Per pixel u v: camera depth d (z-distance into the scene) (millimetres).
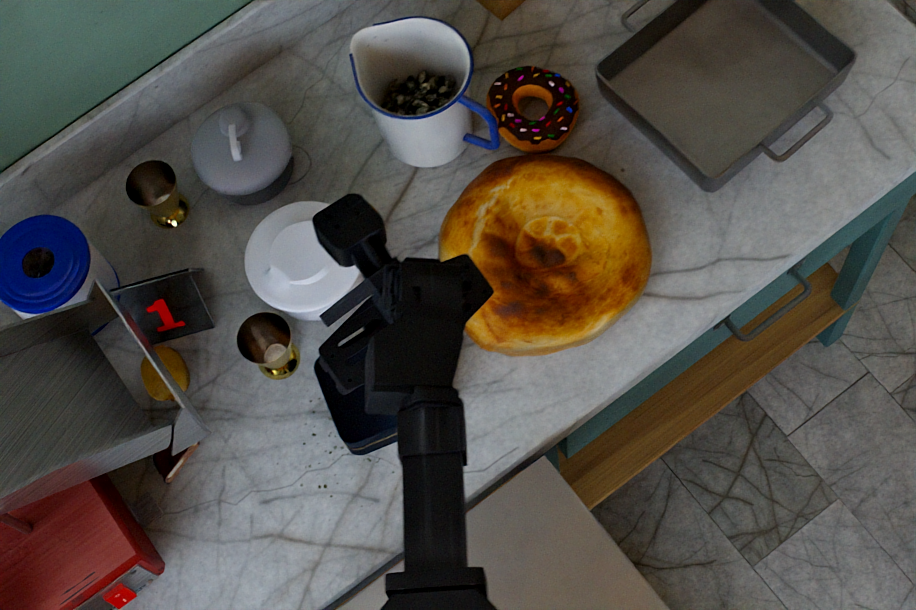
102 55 1377
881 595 2050
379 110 1352
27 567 1260
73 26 1315
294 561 1334
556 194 1405
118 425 1276
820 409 2167
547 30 1522
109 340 1439
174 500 1368
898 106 1446
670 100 1472
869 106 1449
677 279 1400
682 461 2159
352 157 1489
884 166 1422
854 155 1430
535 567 1288
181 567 1343
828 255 1556
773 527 2106
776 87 1465
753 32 1492
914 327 2199
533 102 1491
